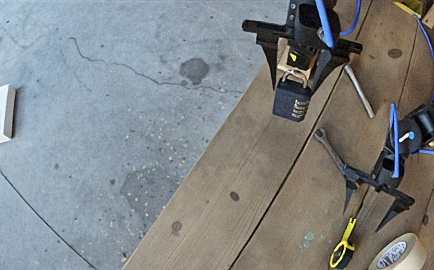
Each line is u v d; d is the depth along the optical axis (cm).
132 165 152.5
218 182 63.3
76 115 163.3
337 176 63.6
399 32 80.3
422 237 57.1
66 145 156.3
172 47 180.4
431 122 46.8
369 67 74.7
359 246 57.4
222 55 178.0
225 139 66.9
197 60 176.6
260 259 57.1
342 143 66.5
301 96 41.0
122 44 182.0
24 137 157.9
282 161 65.0
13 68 177.6
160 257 57.2
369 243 57.5
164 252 57.6
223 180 63.5
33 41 186.2
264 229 59.5
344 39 37.5
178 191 62.5
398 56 76.6
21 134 158.6
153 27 186.9
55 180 148.5
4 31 192.5
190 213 60.8
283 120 68.6
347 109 69.8
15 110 164.9
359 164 64.5
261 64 175.7
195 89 169.2
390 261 53.1
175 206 61.3
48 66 177.0
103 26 188.5
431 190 61.5
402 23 82.0
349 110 69.7
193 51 179.1
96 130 159.8
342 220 59.8
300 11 29.9
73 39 185.0
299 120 45.3
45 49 182.7
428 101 71.1
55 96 168.3
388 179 44.2
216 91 168.7
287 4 195.4
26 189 145.8
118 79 172.0
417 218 59.0
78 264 131.7
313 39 29.5
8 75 175.5
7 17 198.8
